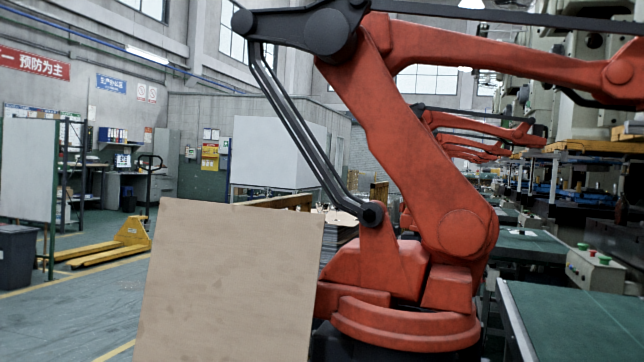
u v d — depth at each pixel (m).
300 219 1.281
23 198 4.425
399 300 1.763
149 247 5.855
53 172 4.308
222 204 1.351
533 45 6.476
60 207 6.717
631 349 1.390
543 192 6.647
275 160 6.279
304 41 1.405
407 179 1.432
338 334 1.497
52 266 4.359
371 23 1.546
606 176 6.267
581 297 1.959
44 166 4.345
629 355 1.340
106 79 9.628
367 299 1.421
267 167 6.313
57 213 6.728
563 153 3.599
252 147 6.366
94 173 9.443
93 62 9.226
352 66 1.471
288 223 1.289
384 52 1.539
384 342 1.295
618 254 2.507
